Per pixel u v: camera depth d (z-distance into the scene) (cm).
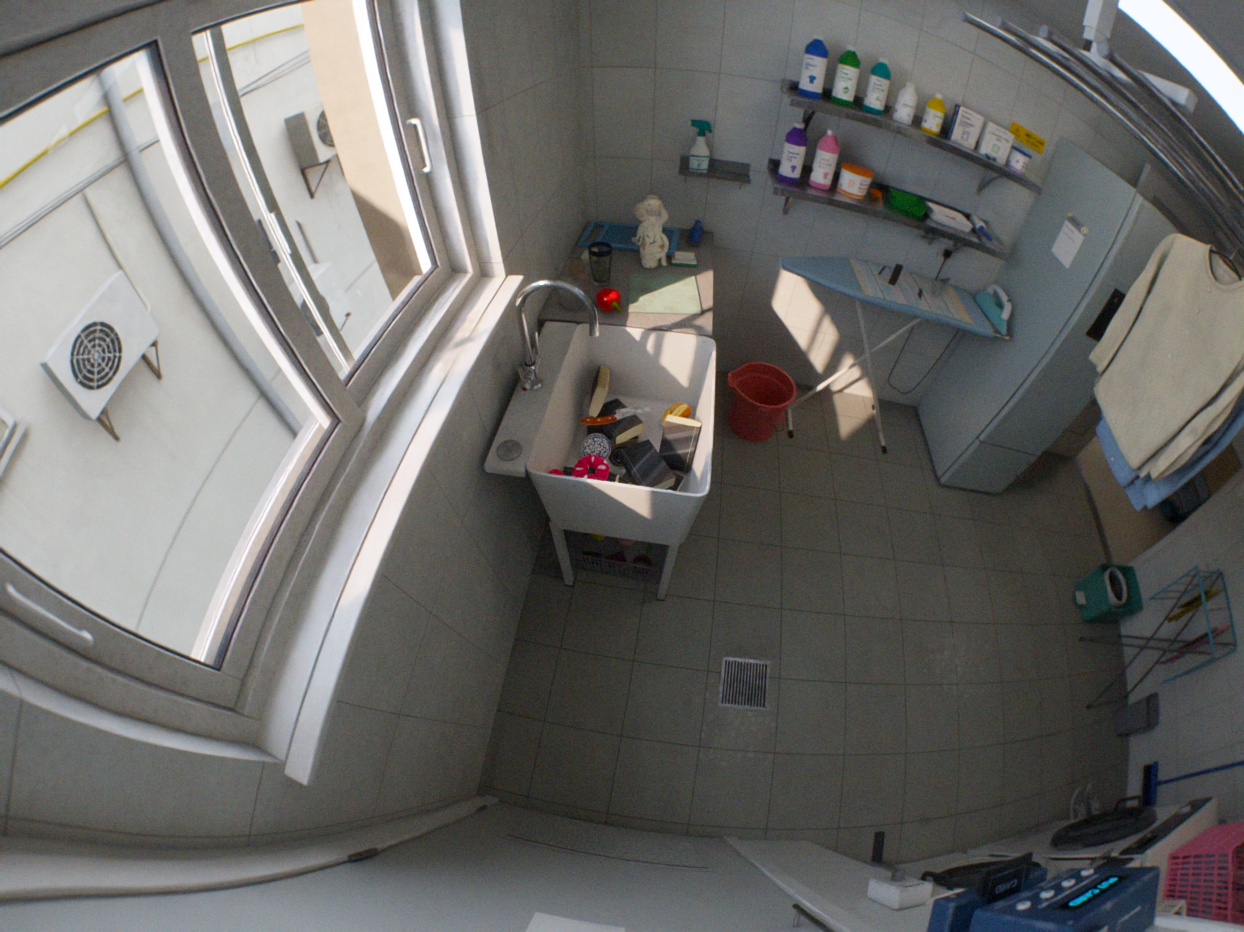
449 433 96.6
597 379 146.8
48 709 12.9
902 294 151.8
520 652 167.5
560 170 137.1
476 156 83.0
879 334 206.7
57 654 18.1
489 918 44.3
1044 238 115.6
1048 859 54.9
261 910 22.8
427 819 84.8
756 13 98.4
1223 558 71.1
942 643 161.6
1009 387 150.8
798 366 238.5
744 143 145.0
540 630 172.7
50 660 16.9
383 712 77.0
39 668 15.0
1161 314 45.2
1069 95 67.1
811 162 144.6
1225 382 27.4
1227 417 30.2
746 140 143.7
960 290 159.8
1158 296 44.9
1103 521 189.3
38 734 10.6
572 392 145.3
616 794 137.4
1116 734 113.8
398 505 72.8
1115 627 149.2
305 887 33.3
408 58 59.3
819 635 168.4
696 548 192.2
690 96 132.8
